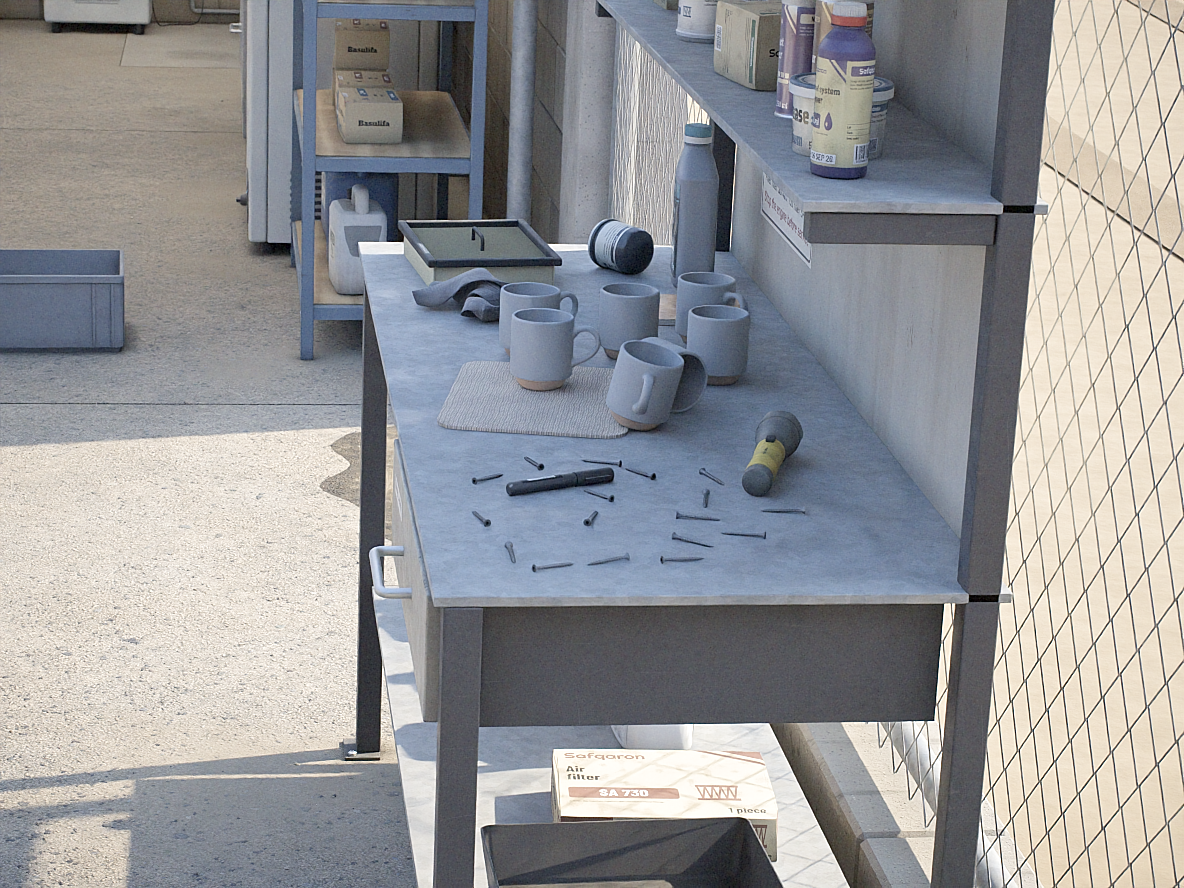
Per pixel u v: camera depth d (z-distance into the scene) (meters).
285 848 4.061
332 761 4.378
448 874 2.767
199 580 5.172
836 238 2.624
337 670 4.758
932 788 3.462
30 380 6.460
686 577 2.759
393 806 4.221
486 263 3.881
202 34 11.901
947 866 2.840
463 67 9.280
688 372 3.380
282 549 5.364
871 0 2.918
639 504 2.984
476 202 6.678
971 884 2.850
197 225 8.176
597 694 2.772
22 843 4.039
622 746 3.723
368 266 4.031
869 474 3.128
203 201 8.514
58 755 4.355
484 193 8.551
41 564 5.221
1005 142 2.614
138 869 3.972
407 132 6.968
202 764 4.345
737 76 3.258
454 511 2.934
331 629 4.950
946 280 2.967
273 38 7.636
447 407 3.306
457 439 3.194
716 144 4.177
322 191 7.508
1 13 12.083
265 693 4.642
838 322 3.487
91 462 5.859
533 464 3.103
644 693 2.779
